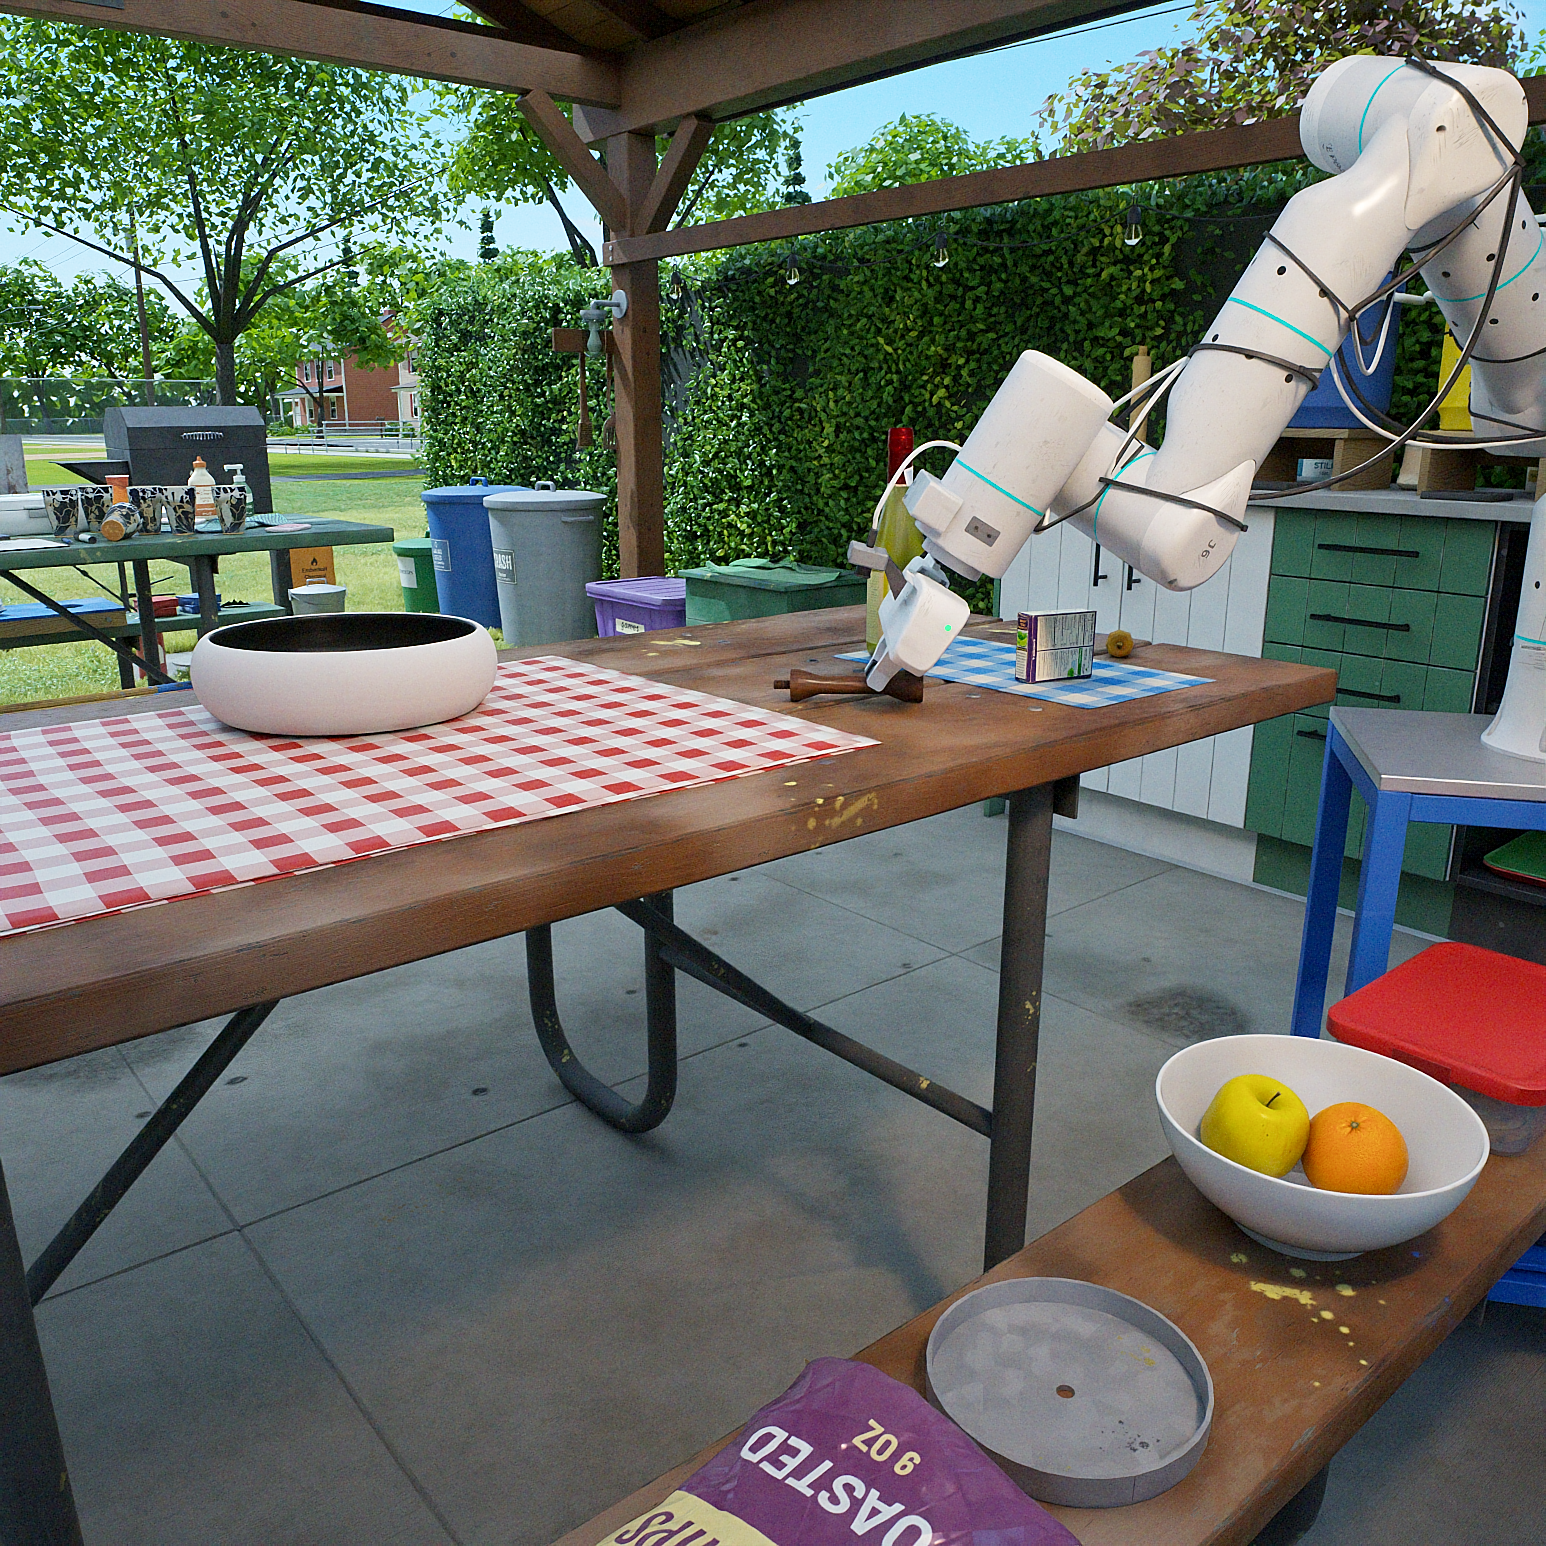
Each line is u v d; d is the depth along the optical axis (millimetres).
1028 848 1173
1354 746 1378
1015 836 1177
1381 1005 1133
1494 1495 1228
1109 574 2955
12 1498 683
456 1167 1800
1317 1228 833
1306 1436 739
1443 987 1168
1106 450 1163
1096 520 1166
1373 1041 1072
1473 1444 1293
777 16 4065
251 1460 1279
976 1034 2192
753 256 4997
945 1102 1329
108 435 5270
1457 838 2459
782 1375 1404
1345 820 1545
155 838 839
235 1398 1363
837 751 1064
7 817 883
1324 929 1586
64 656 5596
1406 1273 881
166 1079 2034
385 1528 1201
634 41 4894
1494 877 2453
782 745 1073
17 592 7819
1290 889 2807
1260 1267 890
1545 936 2403
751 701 1255
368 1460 1282
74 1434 1307
